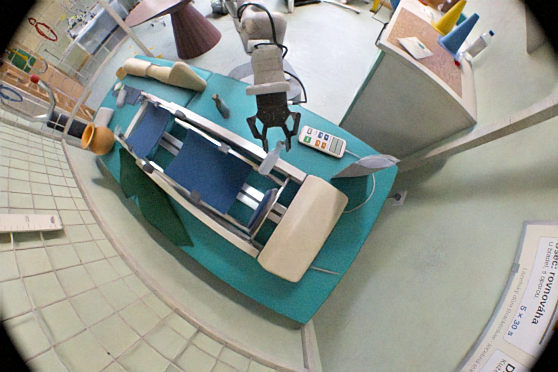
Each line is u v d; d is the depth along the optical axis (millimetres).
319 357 519
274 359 403
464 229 303
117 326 225
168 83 637
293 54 1341
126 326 247
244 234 562
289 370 377
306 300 551
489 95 277
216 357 316
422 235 479
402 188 782
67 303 151
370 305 519
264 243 580
